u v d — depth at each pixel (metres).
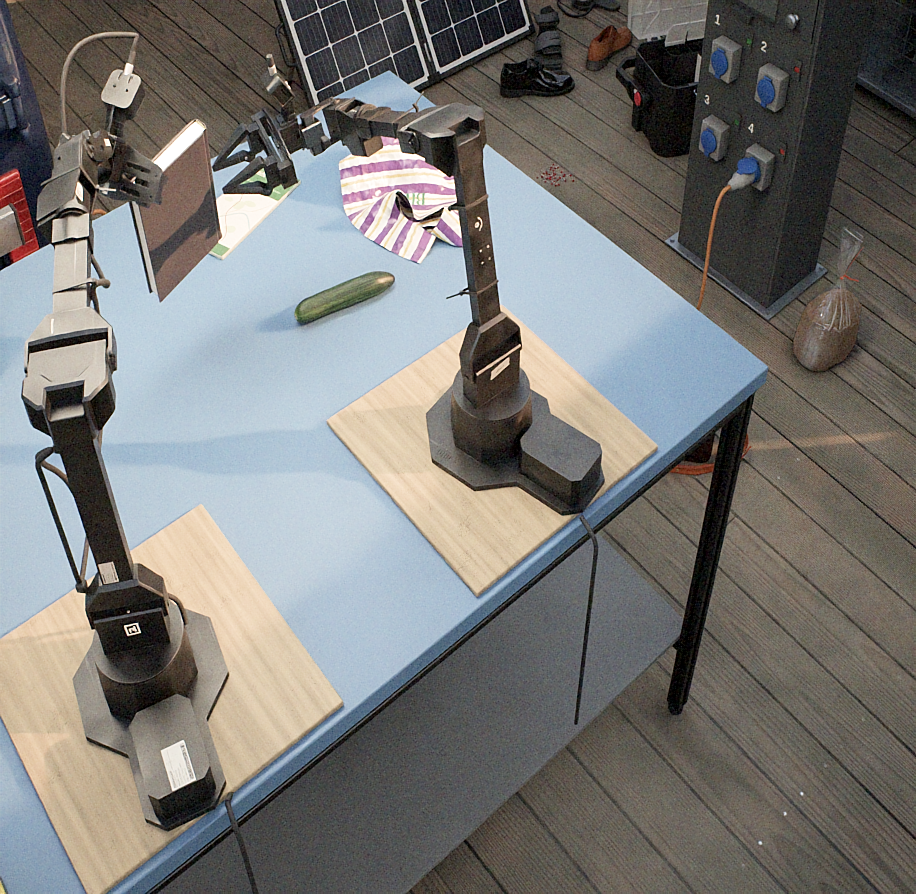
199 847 1.335
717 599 2.635
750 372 1.813
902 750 2.368
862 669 2.502
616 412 1.744
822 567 2.689
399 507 1.634
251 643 1.480
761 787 2.324
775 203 3.087
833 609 2.610
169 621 1.395
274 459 1.701
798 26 2.767
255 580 1.546
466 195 1.479
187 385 1.806
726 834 2.258
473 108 1.477
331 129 1.723
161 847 1.300
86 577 1.562
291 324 1.897
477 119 1.451
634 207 3.620
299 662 1.461
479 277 1.544
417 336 1.874
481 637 2.295
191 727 1.337
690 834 2.261
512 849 2.249
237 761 1.369
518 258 2.003
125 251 2.033
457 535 1.593
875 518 2.784
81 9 4.579
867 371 3.126
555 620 2.319
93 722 1.393
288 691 1.433
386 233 2.036
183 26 4.447
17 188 2.197
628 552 2.730
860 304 3.105
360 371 1.822
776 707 2.446
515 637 2.294
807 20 2.736
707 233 3.364
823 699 2.455
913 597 2.627
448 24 4.116
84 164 1.319
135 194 1.462
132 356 1.852
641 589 2.366
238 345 1.865
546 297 1.934
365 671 1.462
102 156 1.366
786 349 3.185
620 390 1.788
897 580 2.660
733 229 3.266
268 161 1.663
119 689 1.354
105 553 1.266
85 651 1.472
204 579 1.547
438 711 2.186
